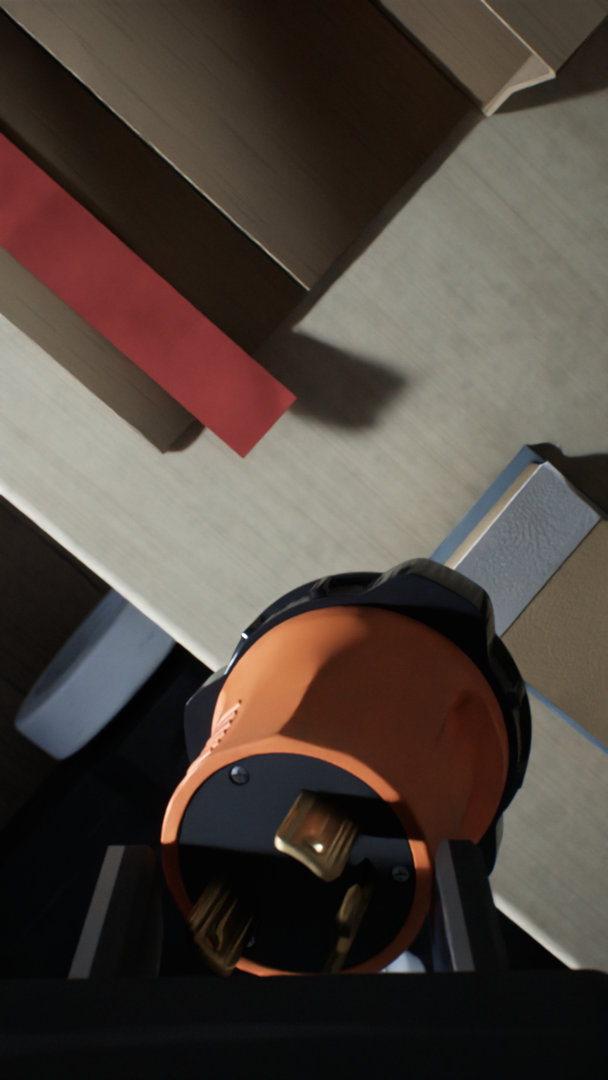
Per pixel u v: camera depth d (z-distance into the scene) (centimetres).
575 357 40.8
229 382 39.0
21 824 121.2
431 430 40.6
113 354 39.0
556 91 39.4
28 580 127.8
